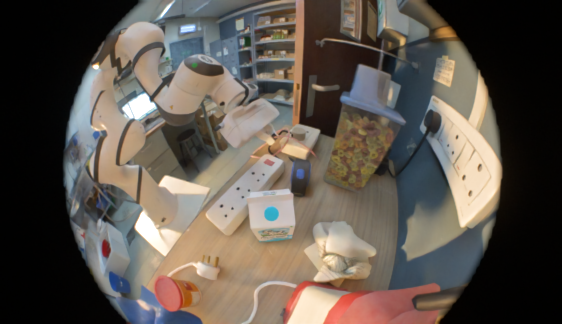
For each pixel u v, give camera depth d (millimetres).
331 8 235
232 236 231
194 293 122
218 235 230
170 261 169
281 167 320
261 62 2739
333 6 229
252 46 2101
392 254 182
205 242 216
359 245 173
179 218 399
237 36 2053
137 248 676
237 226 240
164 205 360
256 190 267
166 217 365
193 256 191
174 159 1094
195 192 488
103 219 644
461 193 52
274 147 421
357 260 190
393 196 284
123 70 121
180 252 190
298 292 126
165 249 302
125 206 979
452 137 78
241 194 259
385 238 212
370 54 576
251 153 1715
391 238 208
